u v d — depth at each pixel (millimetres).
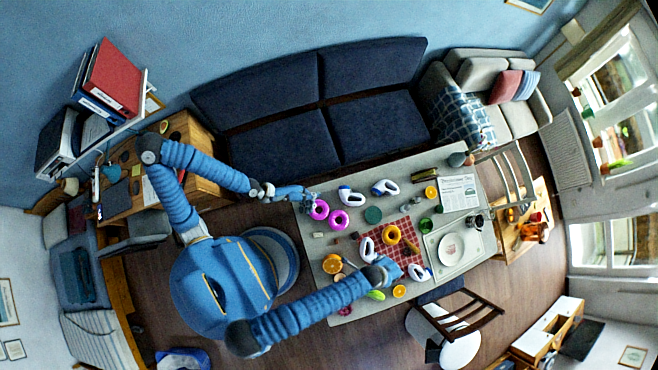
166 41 788
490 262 1672
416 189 1134
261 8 810
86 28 472
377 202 1137
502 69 1225
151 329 1763
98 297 1425
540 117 1406
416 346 1596
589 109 841
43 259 1425
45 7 234
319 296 552
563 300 1279
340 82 1381
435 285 1033
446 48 1339
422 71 1648
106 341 1238
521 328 1456
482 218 990
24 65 347
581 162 1124
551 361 793
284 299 1771
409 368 1552
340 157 1566
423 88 1712
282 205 1915
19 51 270
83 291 1280
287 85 1289
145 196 1231
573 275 1339
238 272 903
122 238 1961
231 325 482
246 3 758
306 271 1804
